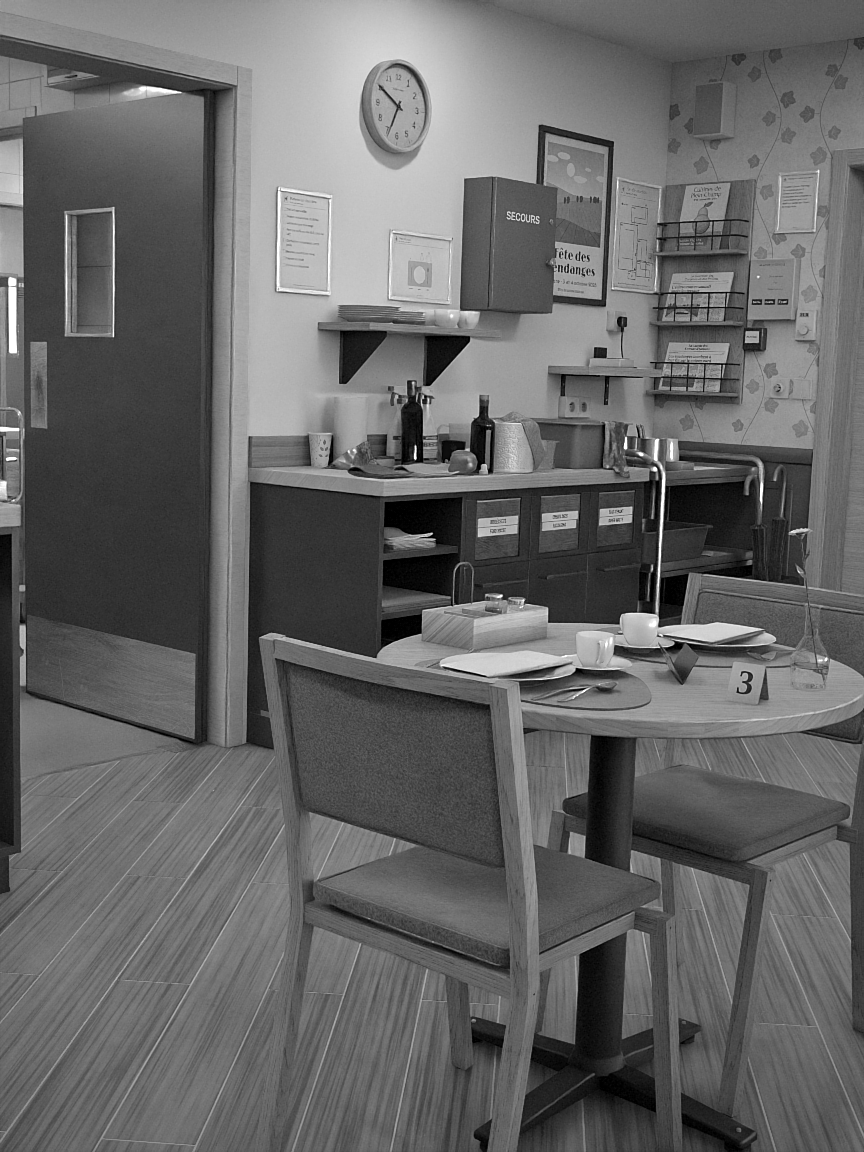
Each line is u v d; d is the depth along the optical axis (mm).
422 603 4550
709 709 2131
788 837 2568
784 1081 2608
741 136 5989
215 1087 2521
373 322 4708
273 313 4707
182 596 4768
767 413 6012
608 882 2243
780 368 5957
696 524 5973
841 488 5956
